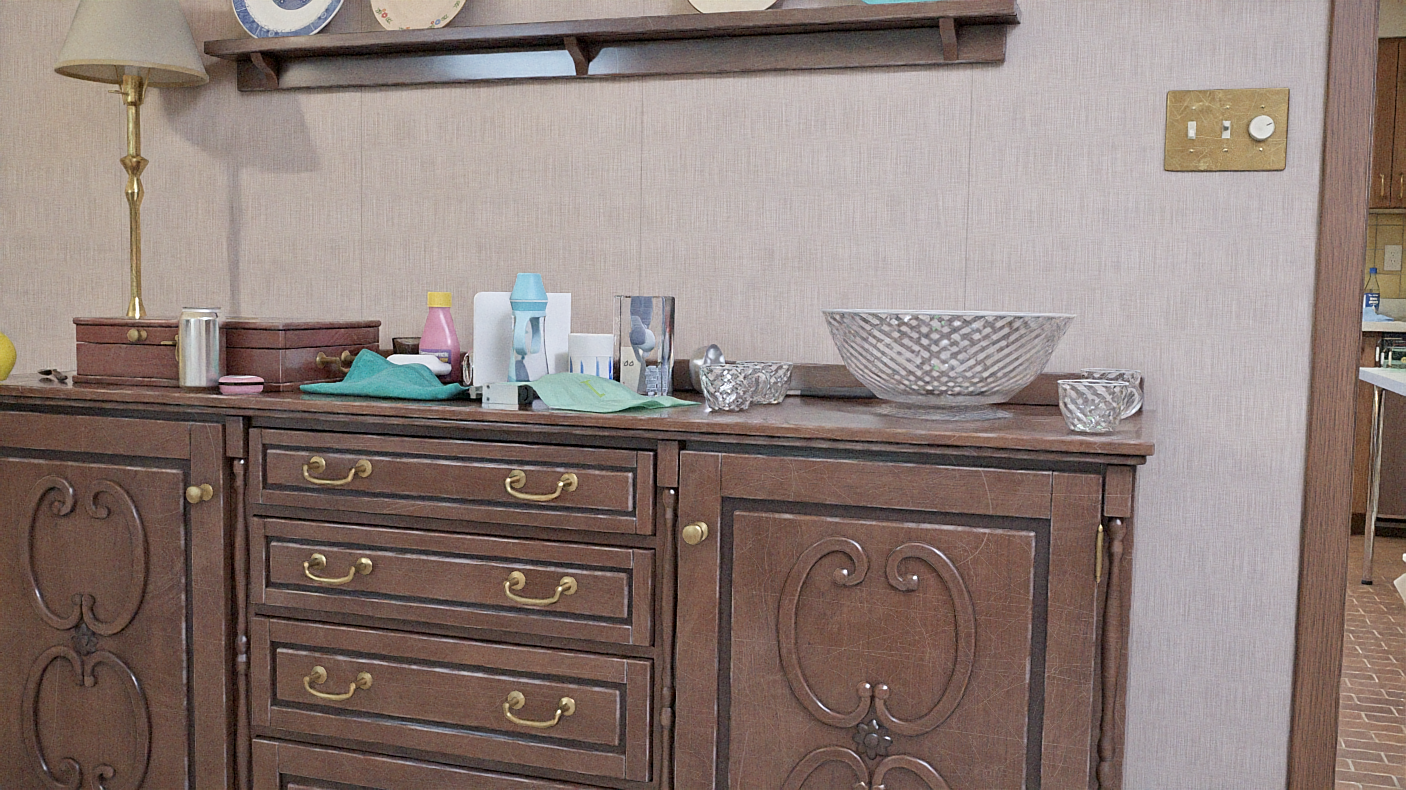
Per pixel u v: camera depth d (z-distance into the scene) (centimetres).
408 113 229.9
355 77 230.7
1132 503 151.5
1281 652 190.5
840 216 206.7
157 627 195.4
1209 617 193.3
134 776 197.9
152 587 195.1
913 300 204.0
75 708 201.5
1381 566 499.3
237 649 192.1
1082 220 195.1
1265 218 187.1
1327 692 187.5
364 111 232.6
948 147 200.6
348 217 235.2
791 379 207.2
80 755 201.9
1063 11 193.9
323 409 181.2
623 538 172.3
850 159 205.6
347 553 184.8
